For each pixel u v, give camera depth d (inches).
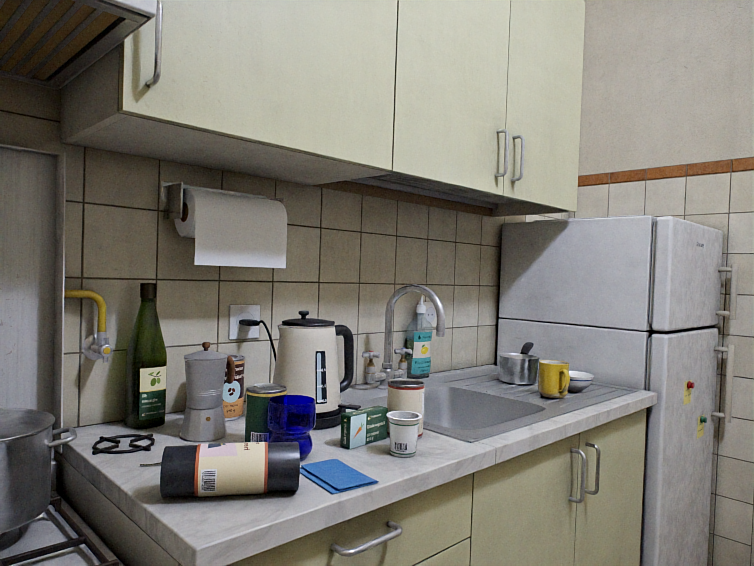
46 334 40.11
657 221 66.85
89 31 31.21
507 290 81.70
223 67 37.20
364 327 64.74
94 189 43.80
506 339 81.73
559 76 68.52
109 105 34.25
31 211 39.42
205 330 50.84
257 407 39.28
